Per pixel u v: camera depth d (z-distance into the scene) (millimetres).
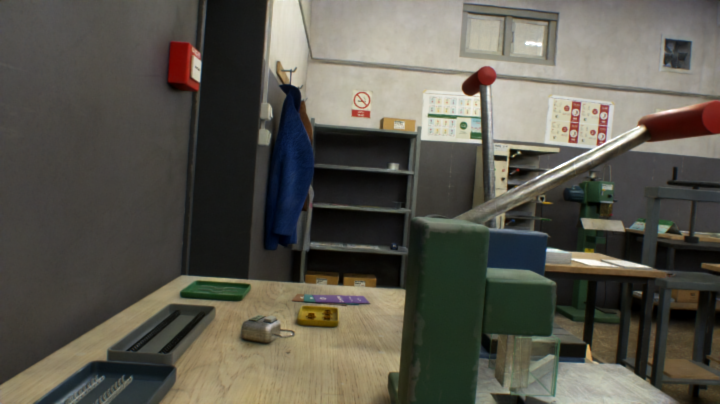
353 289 1100
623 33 4897
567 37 4868
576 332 4023
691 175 4979
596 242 4440
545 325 420
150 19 904
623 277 2340
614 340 3859
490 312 417
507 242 690
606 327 4242
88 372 531
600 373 535
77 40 661
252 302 922
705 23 4940
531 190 487
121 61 800
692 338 4054
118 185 824
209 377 569
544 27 4938
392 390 511
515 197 486
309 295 1003
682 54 4917
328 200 4791
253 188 2126
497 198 490
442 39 4803
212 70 2102
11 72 532
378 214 4820
